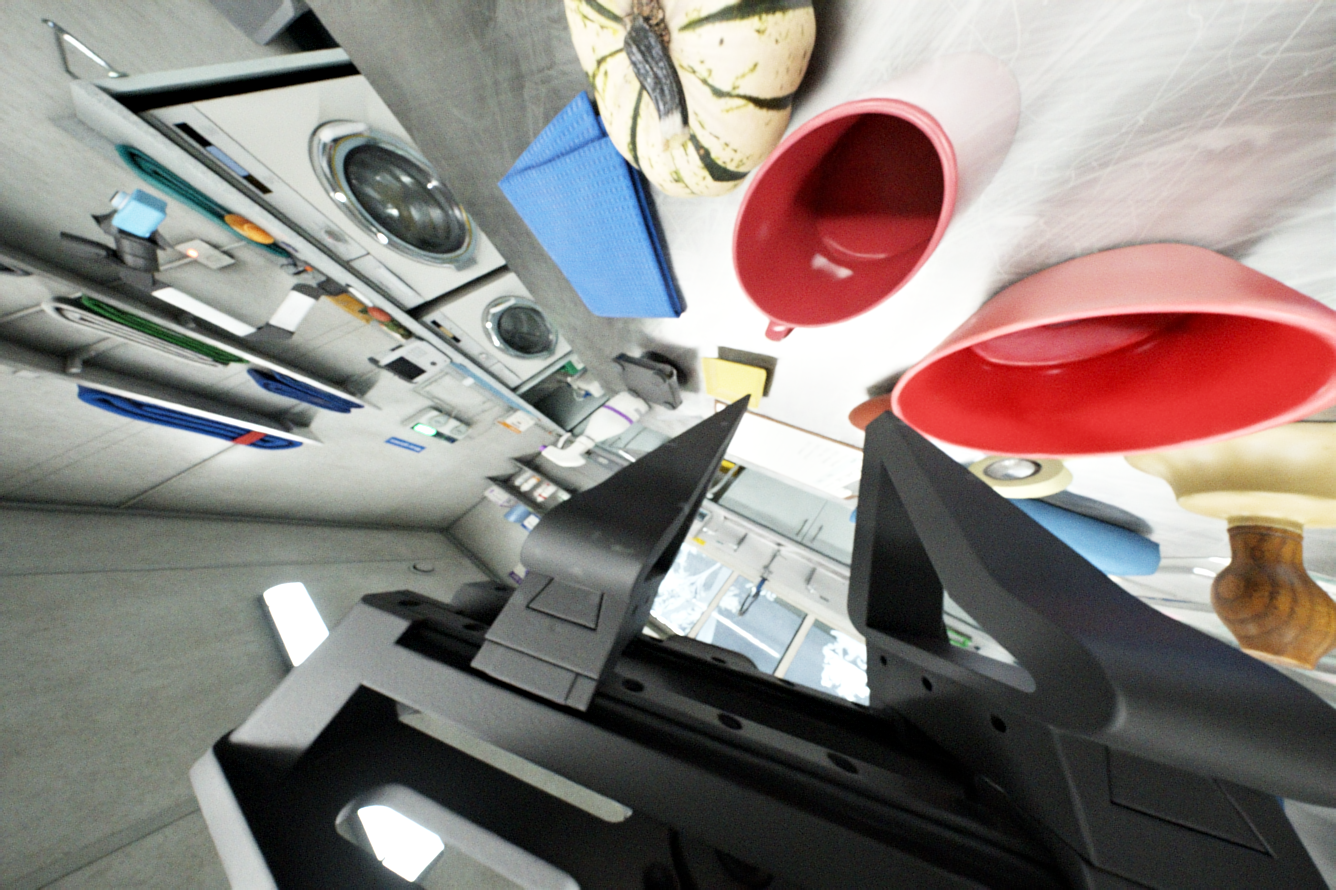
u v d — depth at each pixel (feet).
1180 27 0.258
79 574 3.088
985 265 0.466
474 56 0.558
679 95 0.291
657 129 0.376
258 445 4.128
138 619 2.987
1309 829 3.485
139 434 3.748
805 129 0.257
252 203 2.507
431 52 0.590
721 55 0.295
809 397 1.005
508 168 0.757
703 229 0.645
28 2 2.263
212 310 3.030
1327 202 0.294
